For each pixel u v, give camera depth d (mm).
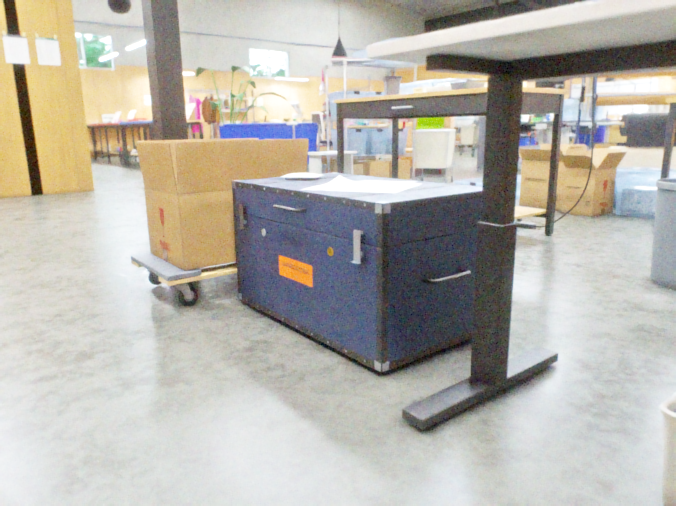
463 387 1344
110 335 1822
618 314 1958
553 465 1094
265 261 1909
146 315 2014
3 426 1267
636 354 1616
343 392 1408
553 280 2398
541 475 1063
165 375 1519
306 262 1693
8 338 1807
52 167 5931
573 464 1097
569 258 2789
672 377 1467
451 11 19951
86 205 5029
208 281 2455
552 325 1859
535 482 1043
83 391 1432
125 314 2028
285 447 1168
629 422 1248
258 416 1296
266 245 1885
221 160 2081
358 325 1524
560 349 1659
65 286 2406
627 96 6095
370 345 1494
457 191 1593
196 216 2066
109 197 5612
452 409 1261
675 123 3356
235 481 1058
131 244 3276
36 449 1173
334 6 18120
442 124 8362
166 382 1477
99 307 2113
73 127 5992
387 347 1469
